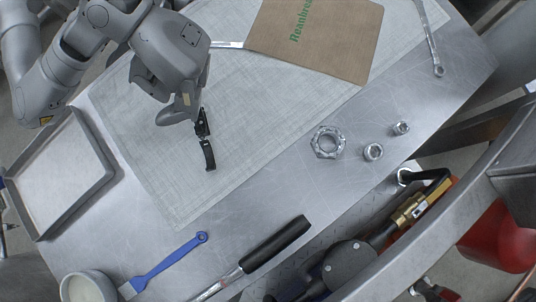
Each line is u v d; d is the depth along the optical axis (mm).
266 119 520
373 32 534
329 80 526
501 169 360
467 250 669
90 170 514
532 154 310
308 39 532
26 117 331
